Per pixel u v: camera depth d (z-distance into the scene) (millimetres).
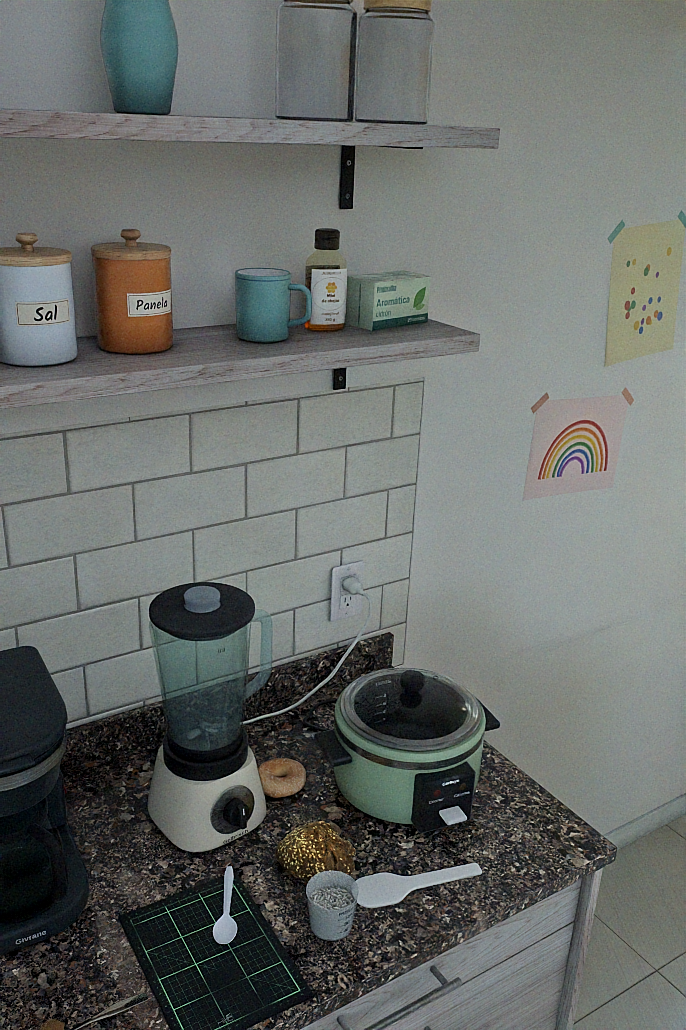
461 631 2039
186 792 1371
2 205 1240
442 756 1415
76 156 1269
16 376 1145
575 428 2008
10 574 1428
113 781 1554
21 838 1204
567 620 2234
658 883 2621
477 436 1861
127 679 1610
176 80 1306
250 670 1754
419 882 1366
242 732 1441
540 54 1623
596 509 2146
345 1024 1266
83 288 1336
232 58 1337
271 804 1516
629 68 1743
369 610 1729
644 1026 2202
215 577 1637
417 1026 1395
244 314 1348
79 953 1235
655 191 1892
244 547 1648
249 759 1426
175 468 1519
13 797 1148
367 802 1465
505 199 1692
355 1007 1292
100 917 1292
